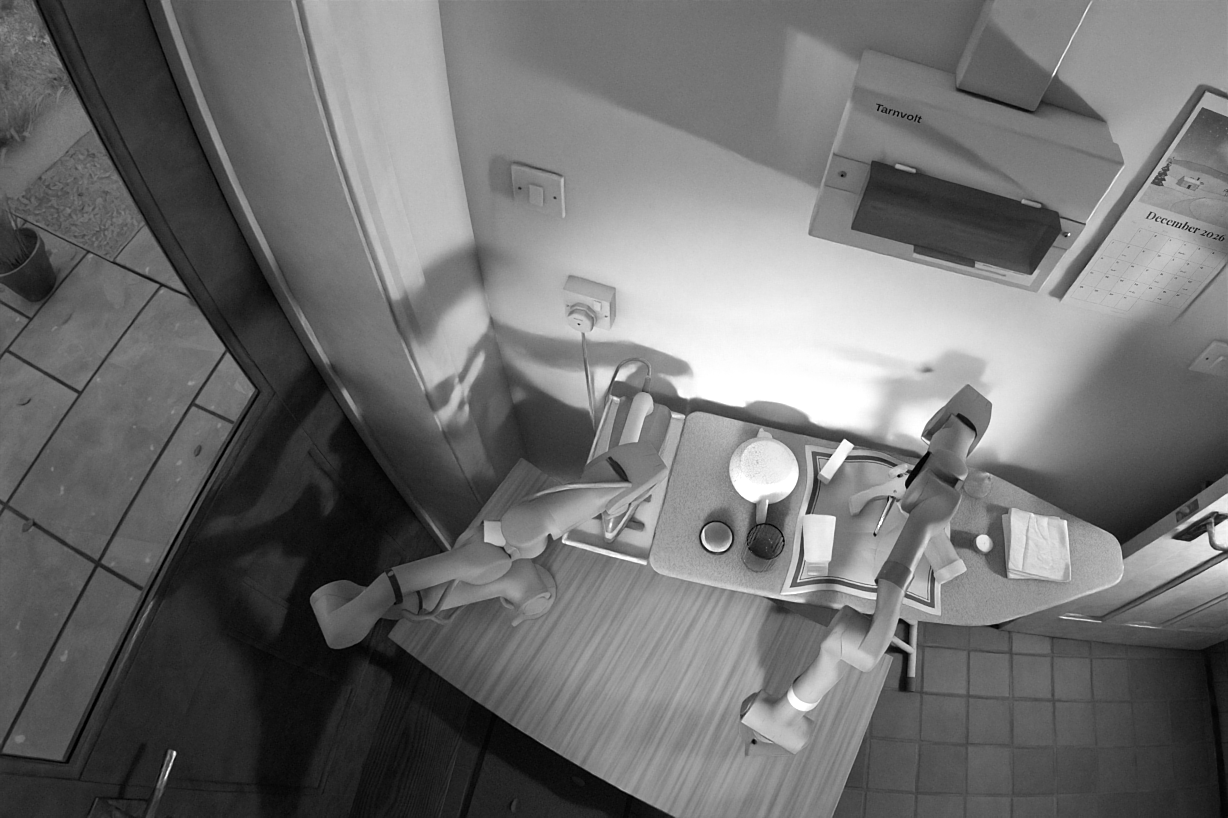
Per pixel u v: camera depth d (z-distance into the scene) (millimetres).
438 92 853
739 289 1120
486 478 1325
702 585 1187
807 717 973
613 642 1064
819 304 1128
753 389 1329
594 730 947
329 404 1038
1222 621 1841
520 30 811
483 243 1103
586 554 1161
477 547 839
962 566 1187
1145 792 1667
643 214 1020
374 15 654
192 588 666
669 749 961
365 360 951
